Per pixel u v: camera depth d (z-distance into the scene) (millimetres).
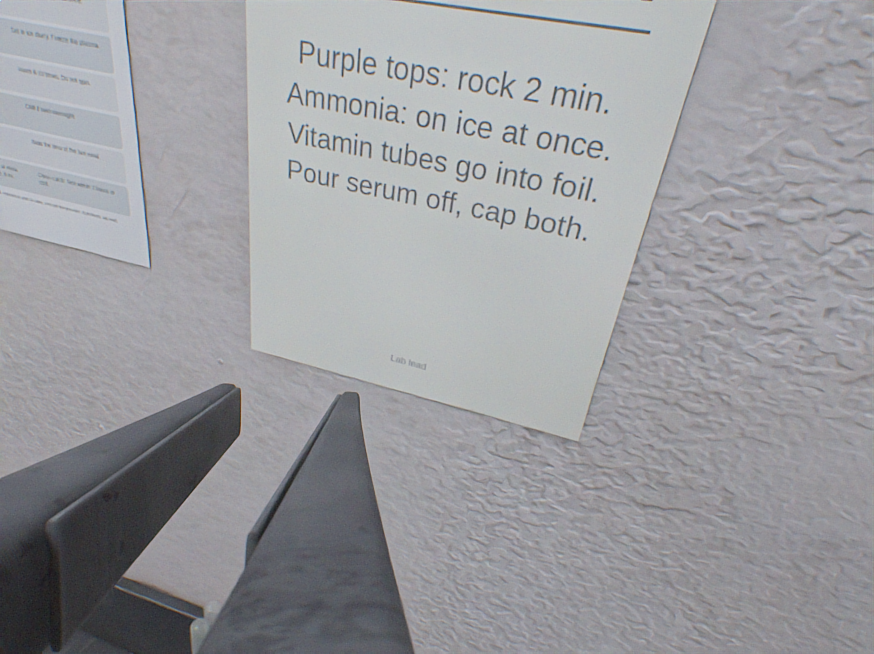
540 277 296
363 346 345
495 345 319
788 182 248
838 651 336
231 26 291
